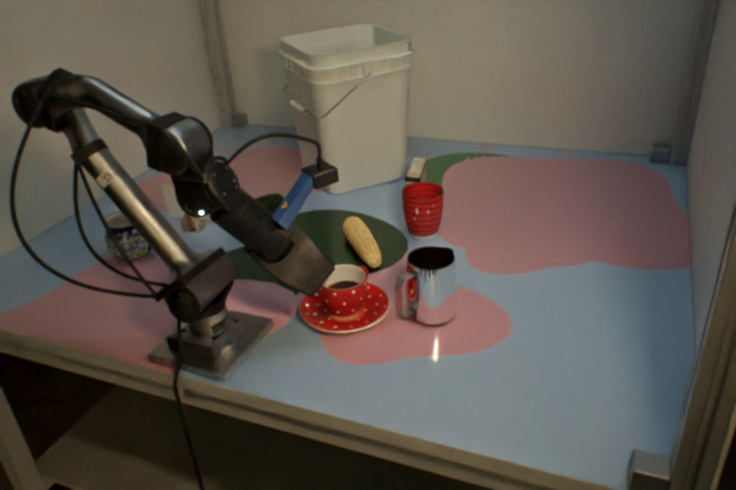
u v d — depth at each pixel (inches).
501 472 32.74
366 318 42.83
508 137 69.06
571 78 63.64
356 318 43.08
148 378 41.10
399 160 62.16
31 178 56.38
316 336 42.16
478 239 51.93
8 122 53.54
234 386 38.43
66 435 63.30
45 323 45.58
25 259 54.10
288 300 46.07
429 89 69.95
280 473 57.41
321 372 39.01
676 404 34.78
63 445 62.15
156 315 45.53
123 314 45.92
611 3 59.11
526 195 58.37
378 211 57.54
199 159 35.20
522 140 68.61
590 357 38.56
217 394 39.03
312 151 61.79
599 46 61.25
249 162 70.06
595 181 59.98
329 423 36.21
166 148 33.85
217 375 38.90
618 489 30.30
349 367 39.24
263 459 58.95
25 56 54.15
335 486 55.76
